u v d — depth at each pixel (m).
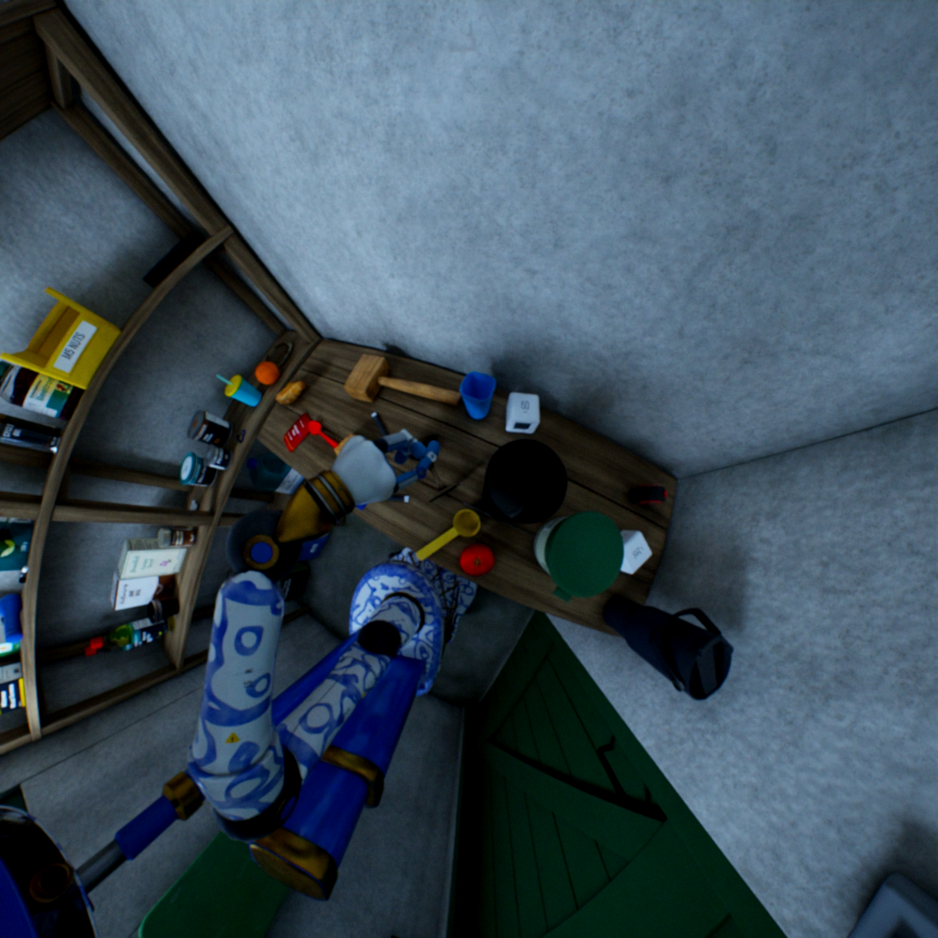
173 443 0.393
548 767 0.316
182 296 0.265
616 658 0.346
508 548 0.405
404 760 0.511
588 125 0.057
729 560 0.220
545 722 0.452
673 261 0.116
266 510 0.150
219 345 0.430
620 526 0.400
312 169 0.122
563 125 0.063
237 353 0.501
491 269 0.227
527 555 0.399
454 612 0.857
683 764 0.107
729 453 0.258
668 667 0.154
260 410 0.518
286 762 0.098
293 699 0.236
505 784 0.366
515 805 0.280
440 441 0.464
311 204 0.170
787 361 0.103
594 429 0.462
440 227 0.187
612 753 0.230
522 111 0.061
